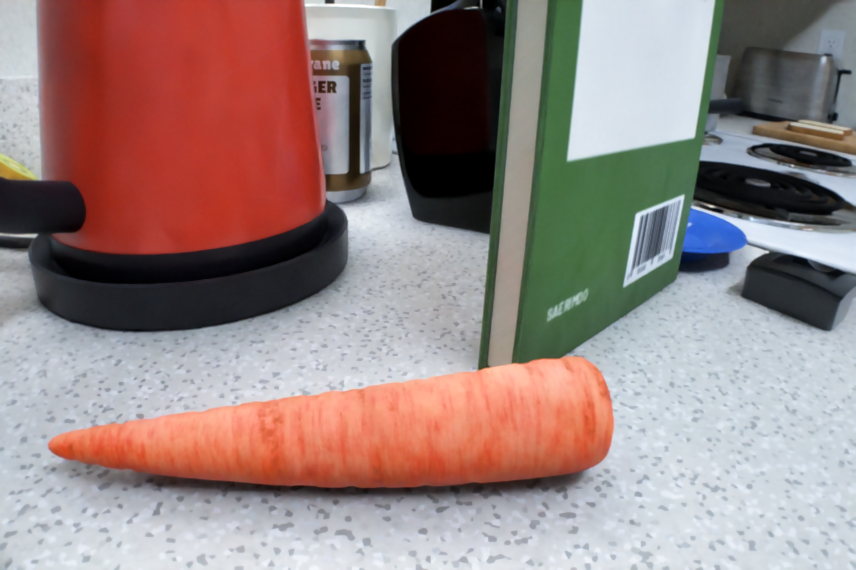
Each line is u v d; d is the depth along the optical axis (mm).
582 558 145
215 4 223
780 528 152
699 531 153
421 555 145
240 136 245
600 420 156
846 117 1470
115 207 235
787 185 555
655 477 174
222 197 247
